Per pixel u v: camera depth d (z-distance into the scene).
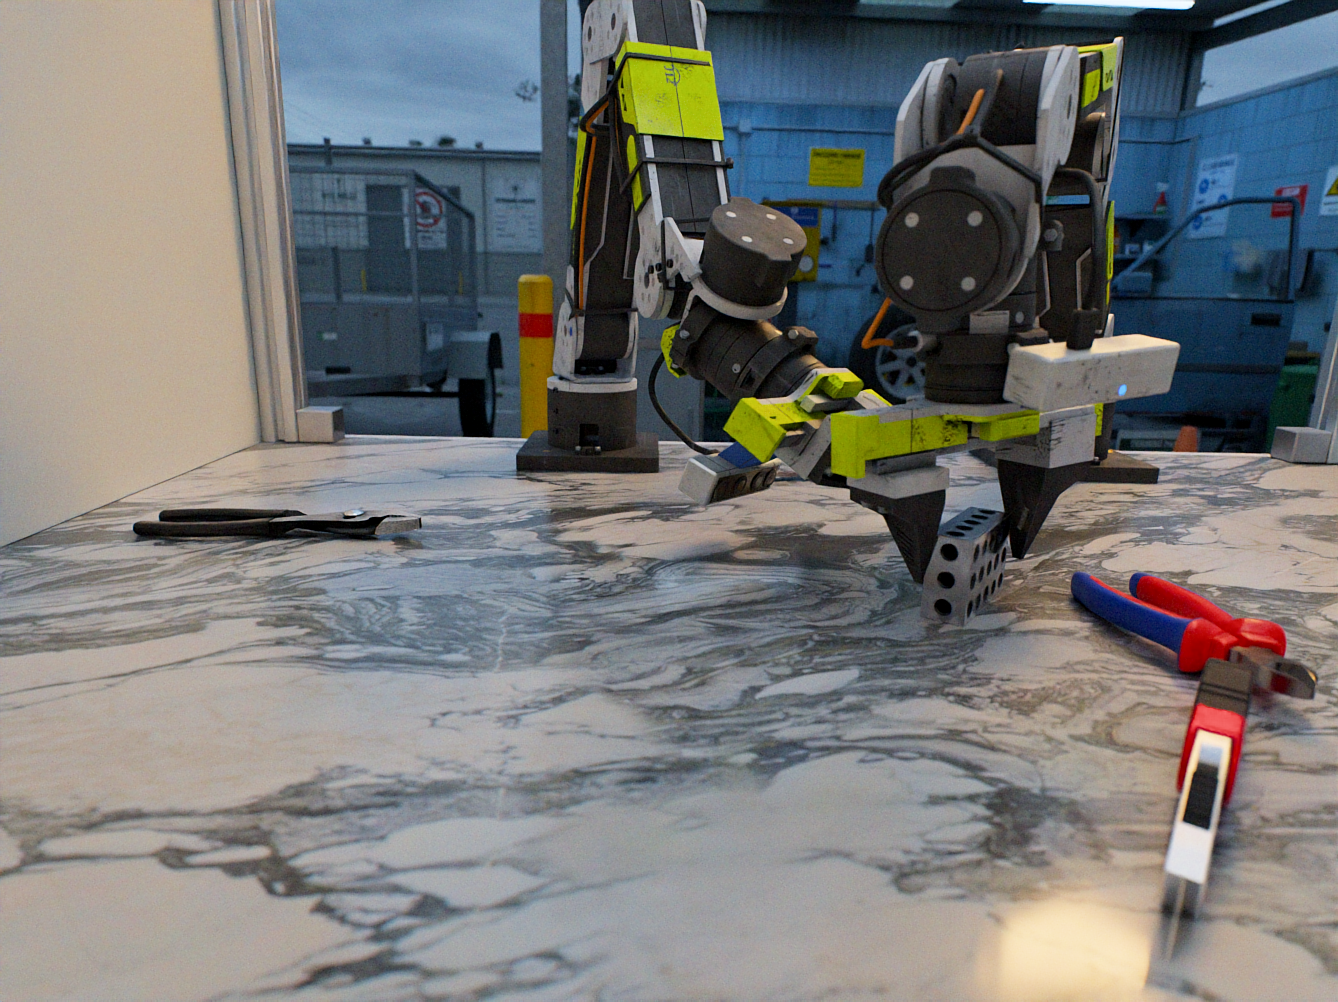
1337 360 0.942
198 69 0.795
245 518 0.625
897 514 0.443
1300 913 0.259
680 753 0.339
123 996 0.220
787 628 0.464
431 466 0.836
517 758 0.333
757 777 0.323
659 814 0.300
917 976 0.232
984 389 0.446
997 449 0.516
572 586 0.519
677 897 0.260
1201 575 0.565
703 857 0.278
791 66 6.811
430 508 0.686
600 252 0.778
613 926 0.247
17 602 0.476
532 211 7.068
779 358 0.528
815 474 0.496
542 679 0.398
